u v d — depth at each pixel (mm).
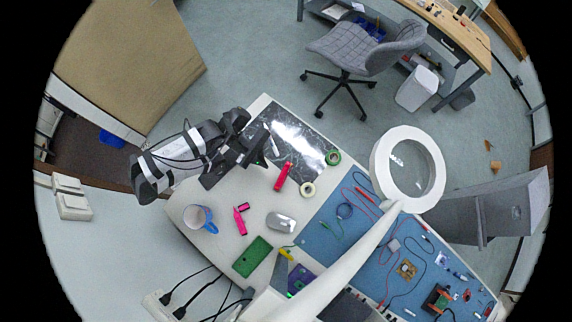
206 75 1753
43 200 184
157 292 349
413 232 706
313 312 65
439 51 1975
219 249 682
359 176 754
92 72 728
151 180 409
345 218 700
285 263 528
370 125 1657
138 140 1504
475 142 1670
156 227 659
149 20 873
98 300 195
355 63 1146
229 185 738
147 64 1131
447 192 1535
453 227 1027
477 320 567
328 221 714
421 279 657
